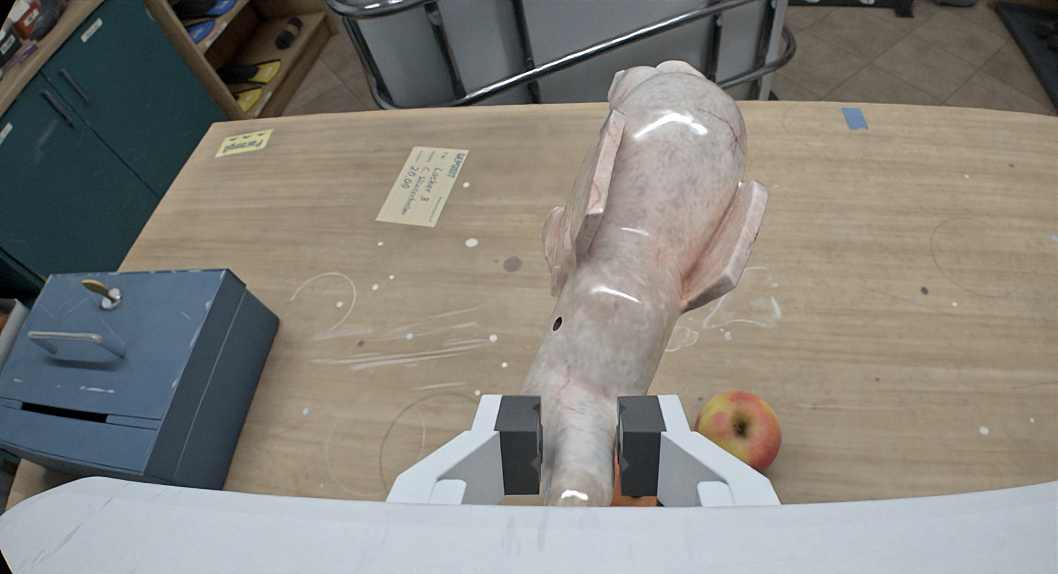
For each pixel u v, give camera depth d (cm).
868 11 212.8
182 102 177.6
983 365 39.1
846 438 38.2
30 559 6.2
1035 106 170.4
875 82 187.7
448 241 55.0
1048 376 37.5
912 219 47.6
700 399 41.8
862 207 49.2
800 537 6.9
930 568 6.1
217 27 191.1
